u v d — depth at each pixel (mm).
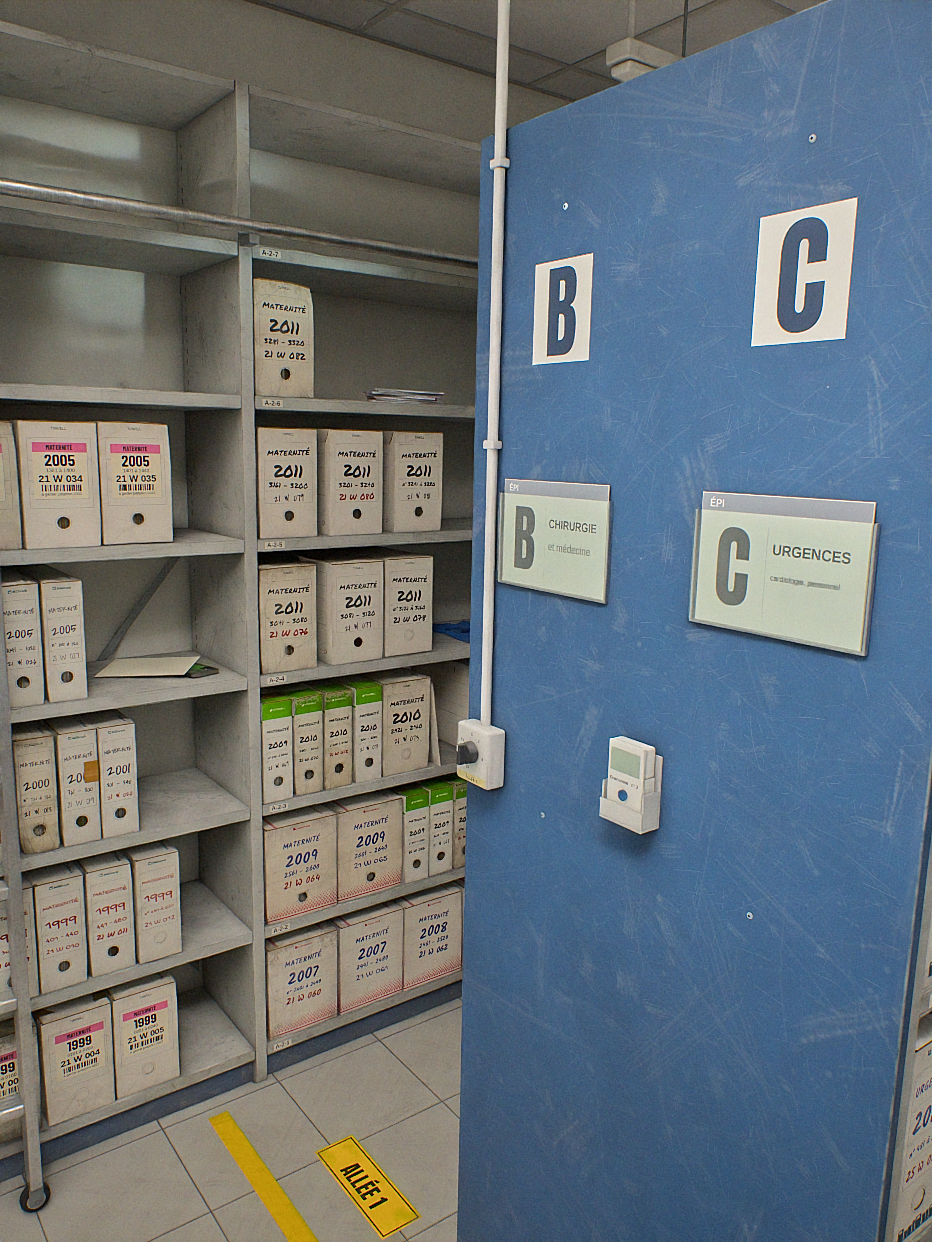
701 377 1074
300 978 2465
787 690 1020
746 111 996
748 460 1033
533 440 1315
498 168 1299
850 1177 1012
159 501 2055
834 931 1000
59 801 2046
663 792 1179
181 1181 2109
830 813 991
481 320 1383
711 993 1145
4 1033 2047
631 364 1157
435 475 2473
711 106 1030
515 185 1297
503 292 1337
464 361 2909
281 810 2347
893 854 938
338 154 2436
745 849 1085
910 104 859
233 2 2336
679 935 1179
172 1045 2280
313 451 2251
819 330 951
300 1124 2293
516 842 1429
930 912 959
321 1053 2561
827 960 1010
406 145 2352
